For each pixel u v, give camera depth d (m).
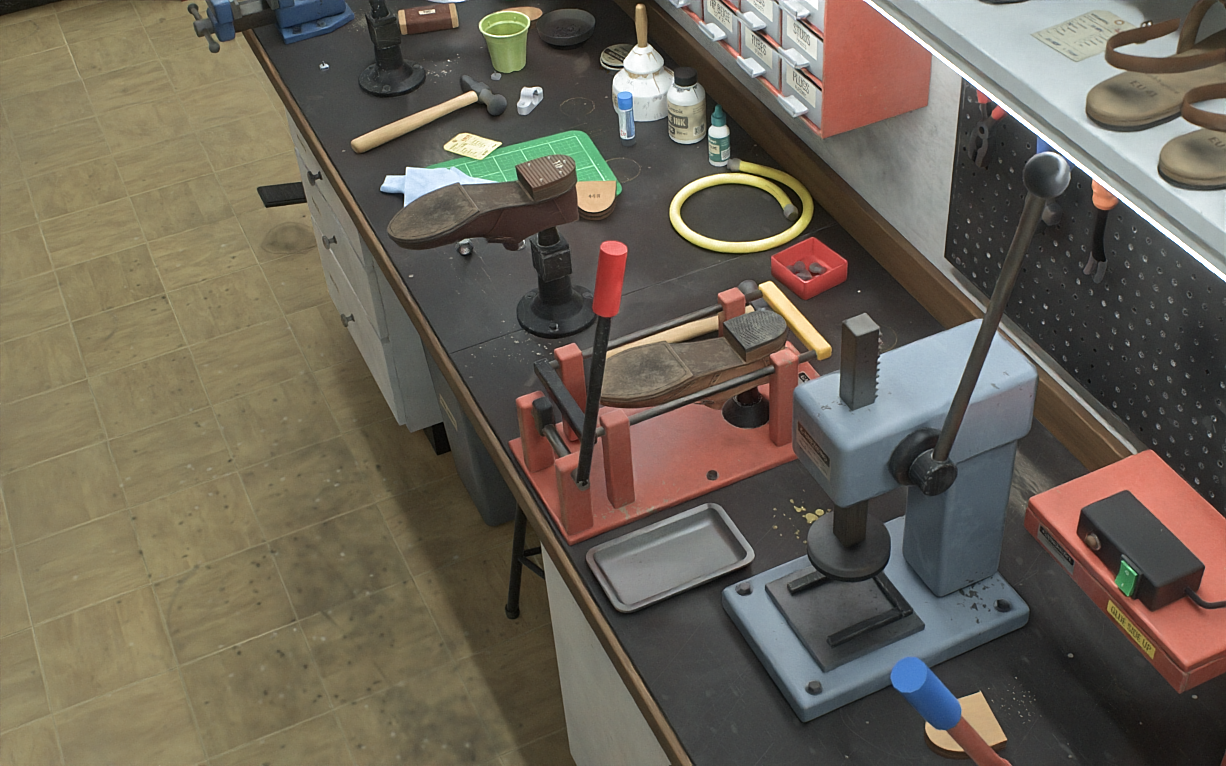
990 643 1.805
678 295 2.325
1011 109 1.407
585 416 1.806
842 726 1.730
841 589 1.817
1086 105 1.313
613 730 2.251
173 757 2.810
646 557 1.929
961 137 2.018
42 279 3.928
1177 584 1.477
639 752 2.137
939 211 2.176
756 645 1.787
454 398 2.945
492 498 3.134
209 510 3.278
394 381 3.175
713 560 1.919
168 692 2.922
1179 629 1.475
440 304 2.339
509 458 2.089
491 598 3.053
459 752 2.783
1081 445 1.999
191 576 3.140
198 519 3.260
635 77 2.663
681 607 1.871
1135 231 1.750
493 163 2.614
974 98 1.959
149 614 3.070
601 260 1.670
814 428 1.585
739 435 2.073
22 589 3.138
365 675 2.927
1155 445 1.846
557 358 1.992
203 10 4.973
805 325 2.016
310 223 4.050
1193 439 1.773
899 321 2.251
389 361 3.137
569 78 2.817
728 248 2.385
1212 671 1.474
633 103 2.673
